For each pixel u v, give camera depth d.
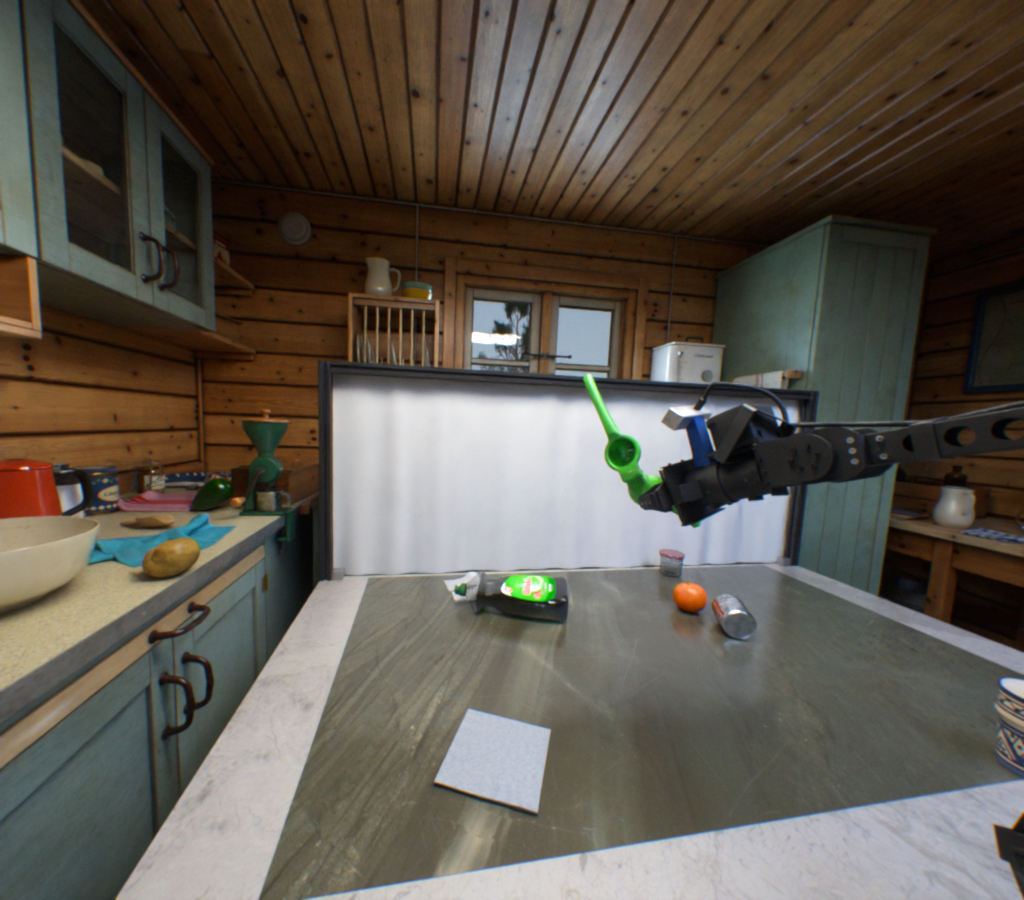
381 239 1.729
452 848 0.406
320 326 1.733
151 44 1.035
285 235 1.655
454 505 1.135
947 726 0.606
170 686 0.670
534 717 0.592
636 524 1.246
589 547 1.237
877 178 1.458
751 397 1.270
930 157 1.340
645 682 0.684
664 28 0.944
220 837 0.409
